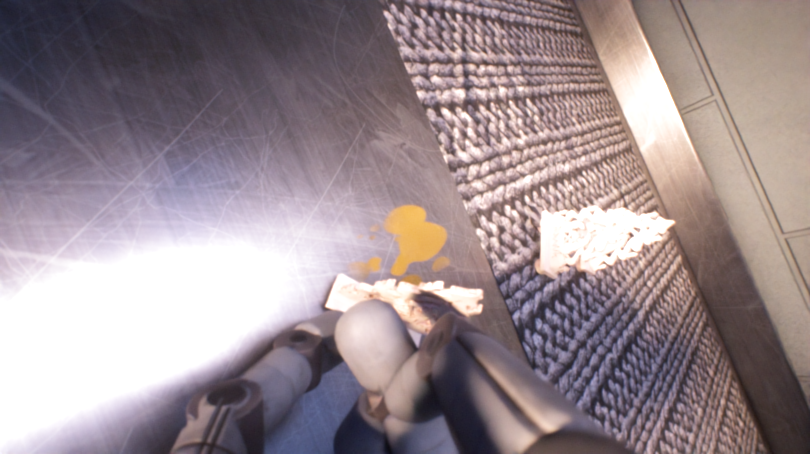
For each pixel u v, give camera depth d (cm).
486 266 26.4
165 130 16.1
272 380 10.3
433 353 8.5
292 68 21.0
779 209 46.0
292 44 21.4
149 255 14.5
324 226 19.5
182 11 18.0
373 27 26.1
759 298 48.6
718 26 45.1
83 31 15.2
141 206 14.8
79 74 14.7
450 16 32.4
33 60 14.0
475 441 5.2
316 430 16.5
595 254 26.3
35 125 13.5
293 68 21.0
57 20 14.8
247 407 9.0
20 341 11.8
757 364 50.8
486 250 26.8
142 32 16.6
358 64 24.2
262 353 16.0
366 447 10.6
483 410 5.4
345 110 22.5
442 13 31.8
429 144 26.3
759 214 47.4
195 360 14.5
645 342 38.1
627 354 35.1
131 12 16.5
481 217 27.5
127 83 15.7
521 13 41.7
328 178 20.4
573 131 41.4
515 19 40.3
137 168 15.0
